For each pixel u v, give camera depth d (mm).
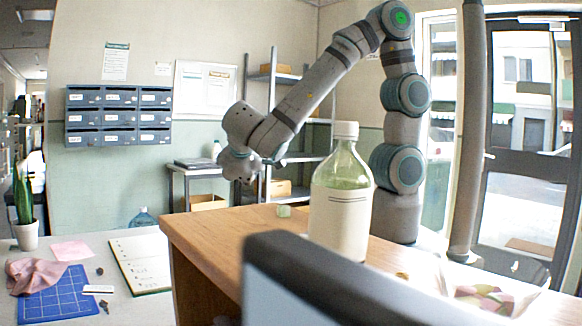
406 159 753
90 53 2133
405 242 772
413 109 754
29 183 860
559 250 1890
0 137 4874
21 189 799
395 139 778
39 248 872
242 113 699
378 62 2960
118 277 807
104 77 2246
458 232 656
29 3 2850
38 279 653
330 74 704
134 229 1206
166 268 887
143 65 2440
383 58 771
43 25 3846
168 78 2600
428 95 755
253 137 694
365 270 99
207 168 2509
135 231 1186
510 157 2232
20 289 599
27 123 2029
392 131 780
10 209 1881
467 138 634
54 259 824
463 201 647
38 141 9839
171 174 2682
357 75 3168
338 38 710
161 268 882
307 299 95
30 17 3336
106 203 2392
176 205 2804
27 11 3081
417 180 771
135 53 2377
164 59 2548
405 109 758
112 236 1100
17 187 792
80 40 2057
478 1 585
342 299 85
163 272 859
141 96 2233
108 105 2081
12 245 834
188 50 2670
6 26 3399
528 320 266
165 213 2745
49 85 1959
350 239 387
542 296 309
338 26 3309
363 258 410
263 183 2997
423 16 2631
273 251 114
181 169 2430
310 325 93
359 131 3195
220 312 668
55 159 2074
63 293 654
